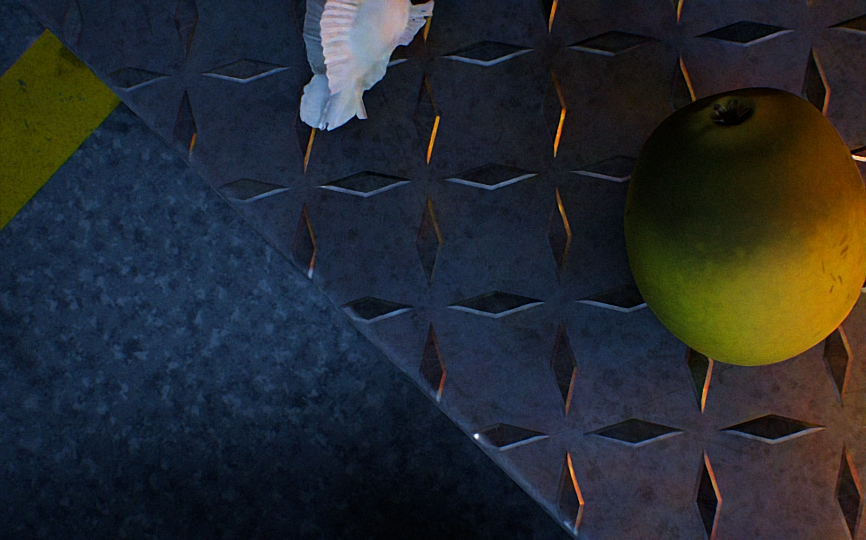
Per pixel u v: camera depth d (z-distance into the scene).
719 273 0.308
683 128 0.311
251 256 0.990
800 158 0.299
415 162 0.400
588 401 0.379
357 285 0.396
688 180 0.303
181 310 0.991
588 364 0.381
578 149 0.393
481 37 0.404
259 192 0.406
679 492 0.370
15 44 1.053
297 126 0.408
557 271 0.387
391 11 0.392
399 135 0.402
